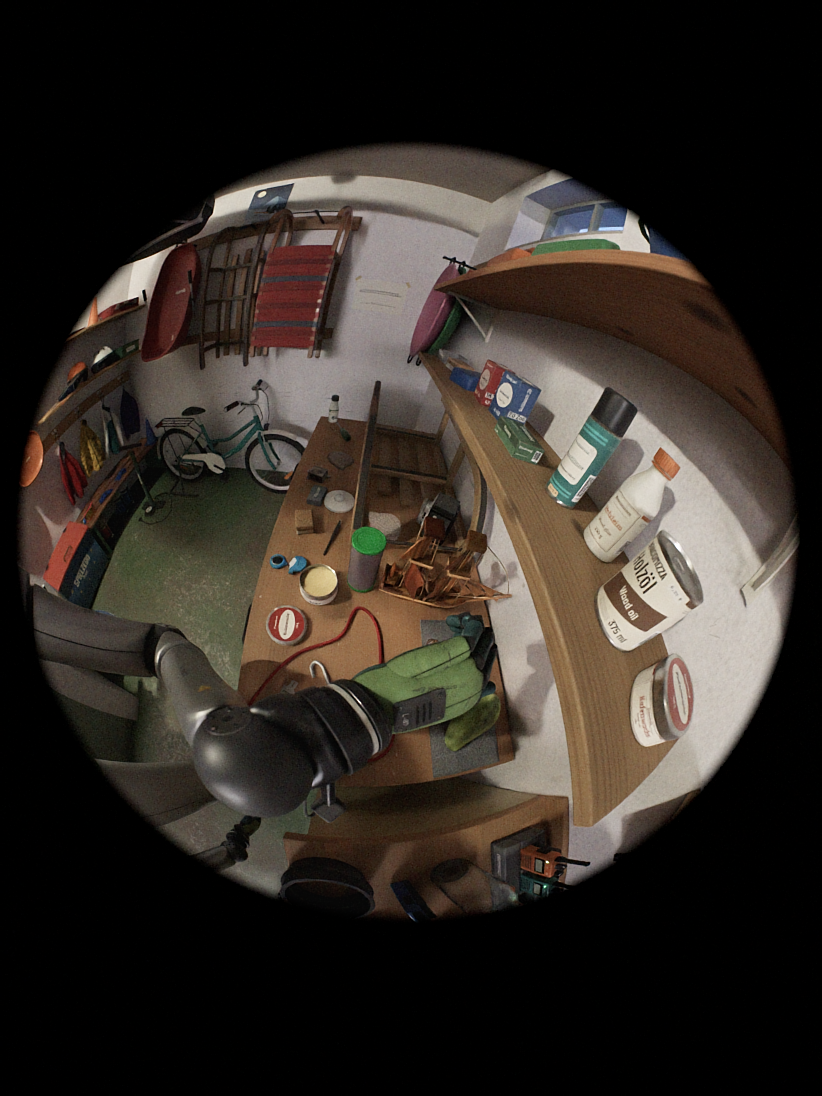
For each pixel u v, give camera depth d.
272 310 0.838
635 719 0.119
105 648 0.128
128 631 0.179
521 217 0.381
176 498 1.486
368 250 0.824
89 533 0.721
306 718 0.108
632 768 0.089
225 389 1.353
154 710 0.614
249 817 0.283
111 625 0.153
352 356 1.361
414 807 0.339
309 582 0.539
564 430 0.433
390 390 1.567
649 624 0.144
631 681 0.153
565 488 0.296
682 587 0.116
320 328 1.092
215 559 1.310
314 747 0.105
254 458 1.833
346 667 0.466
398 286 1.031
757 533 0.078
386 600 0.592
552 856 0.091
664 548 0.137
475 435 0.382
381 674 0.155
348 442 0.998
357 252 0.827
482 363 0.798
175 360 1.043
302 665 0.443
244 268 0.712
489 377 0.477
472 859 0.155
